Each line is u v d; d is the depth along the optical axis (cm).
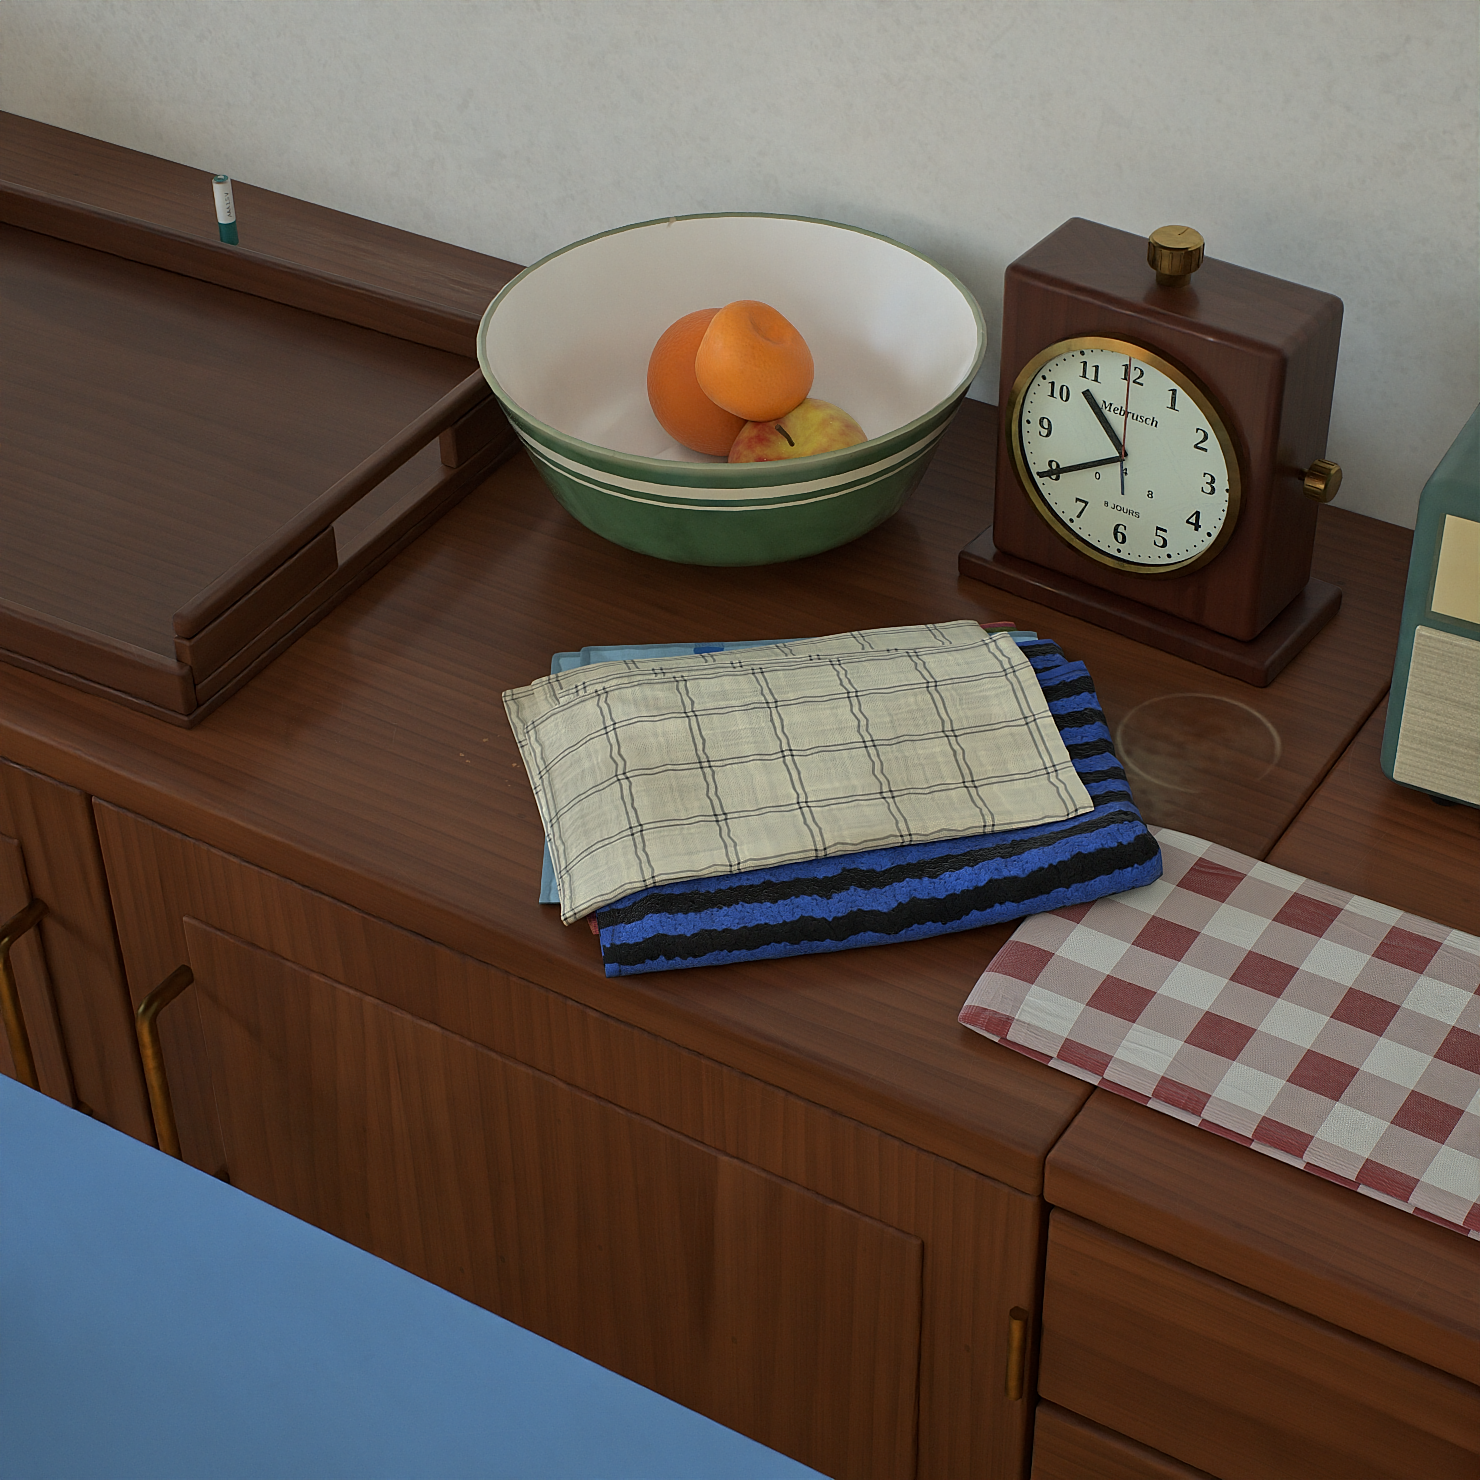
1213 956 118.8
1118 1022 115.7
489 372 138.6
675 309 151.9
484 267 167.9
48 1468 98.5
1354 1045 114.5
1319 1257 106.8
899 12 145.0
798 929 119.3
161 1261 105.9
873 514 138.9
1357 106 134.1
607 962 118.3
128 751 132.2
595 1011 122.4
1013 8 141.3
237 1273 105.3
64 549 143.9
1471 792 124.6
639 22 154.2
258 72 171.6
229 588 132.5
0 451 151.3
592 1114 125.8
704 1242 126.5
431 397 154.9
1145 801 128.0
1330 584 138.6
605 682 132.6
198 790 129.8
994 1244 116.2
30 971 145.5
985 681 130.3
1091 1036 115.1
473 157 165.9
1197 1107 111.8
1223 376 127.3
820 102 150.6
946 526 145.7
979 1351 120.5
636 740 127.3
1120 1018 115.9
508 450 150.8
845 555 143.8
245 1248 106.3
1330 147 136.0
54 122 183.8
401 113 167.1
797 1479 97.6
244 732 133.1
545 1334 137.6
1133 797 128.3
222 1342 102.8
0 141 182.0
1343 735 131.6
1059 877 119.9
